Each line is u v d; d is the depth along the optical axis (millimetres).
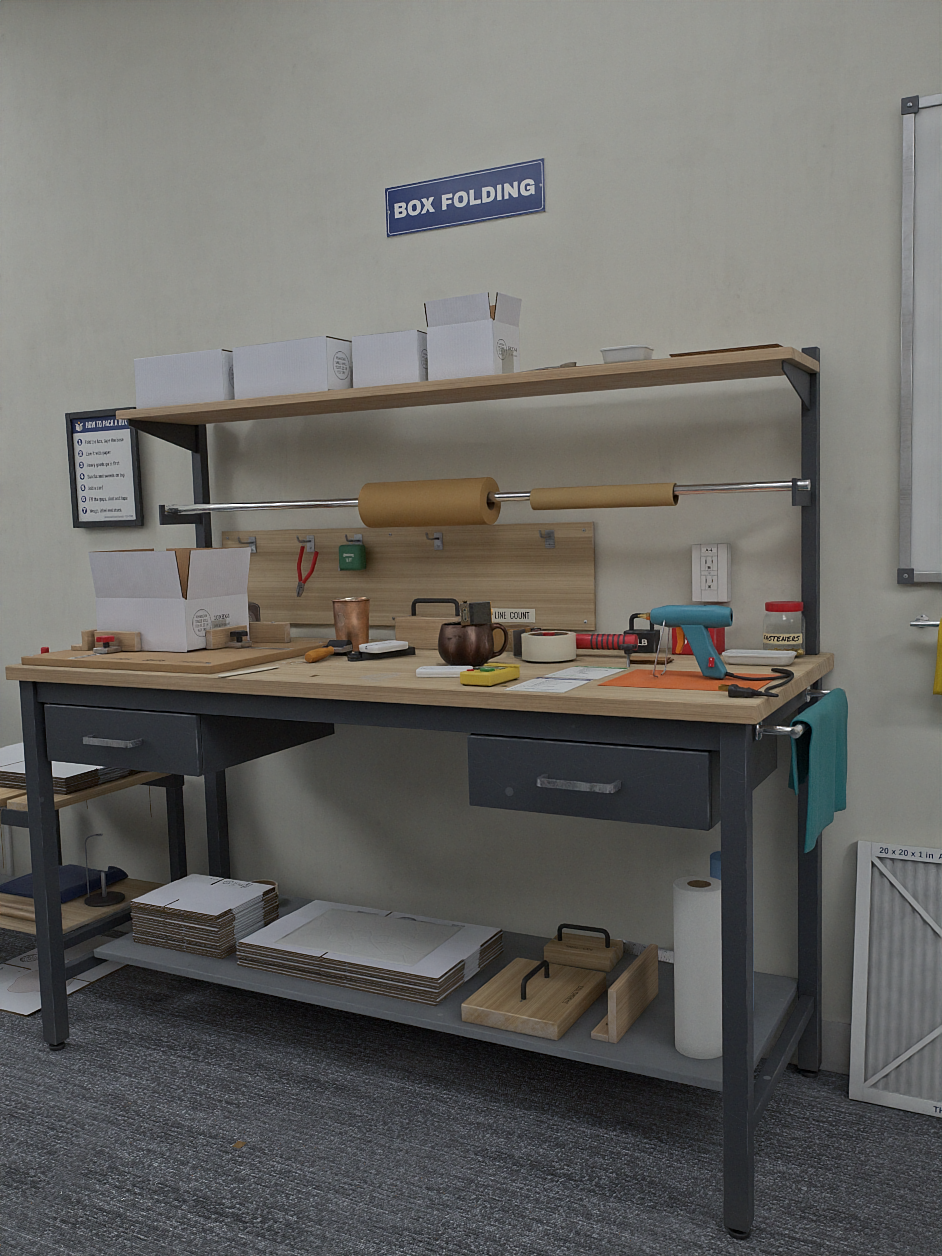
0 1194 1954
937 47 2033
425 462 2612
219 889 2643
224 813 2958
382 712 1997
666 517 2355
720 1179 1936
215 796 2931
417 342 2319
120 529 3078
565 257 2403
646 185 2306
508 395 2374
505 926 2634
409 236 2573
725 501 2294
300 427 2766
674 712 1713
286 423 2784
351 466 2708
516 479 2508
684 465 2326
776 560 2258
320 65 2638
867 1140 2043
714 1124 2111
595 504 2237
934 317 2065
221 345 2854
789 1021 2140
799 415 2209
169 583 2377
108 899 2860
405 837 2741
